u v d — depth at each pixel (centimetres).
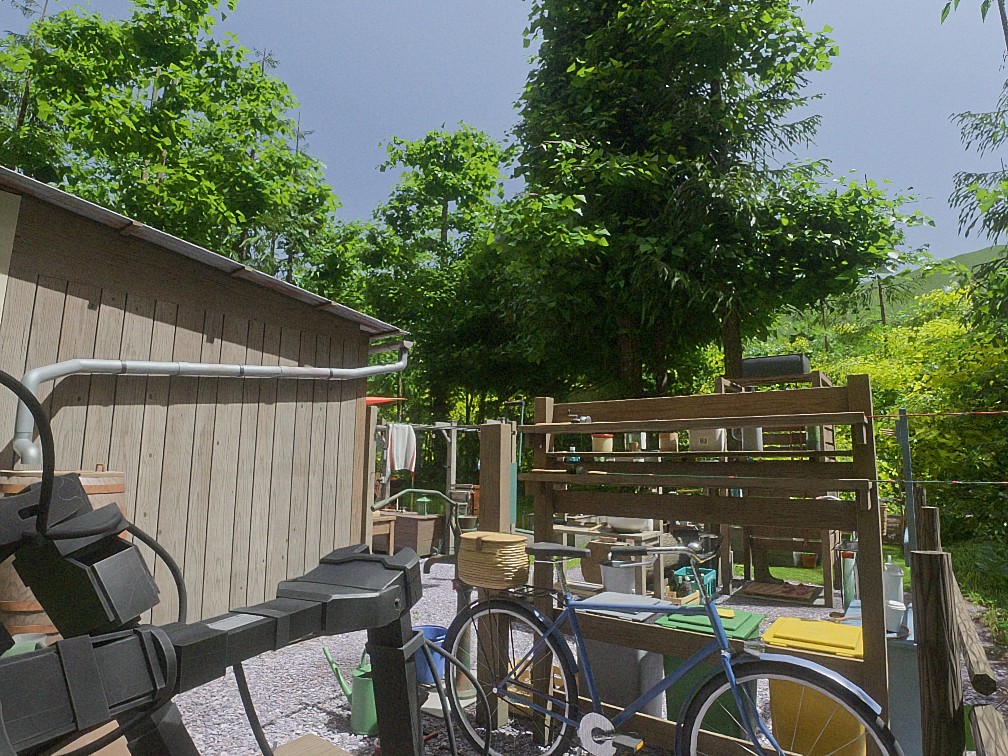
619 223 996.6
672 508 235.2
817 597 521.9
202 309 353.9
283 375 387.7
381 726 55.1
